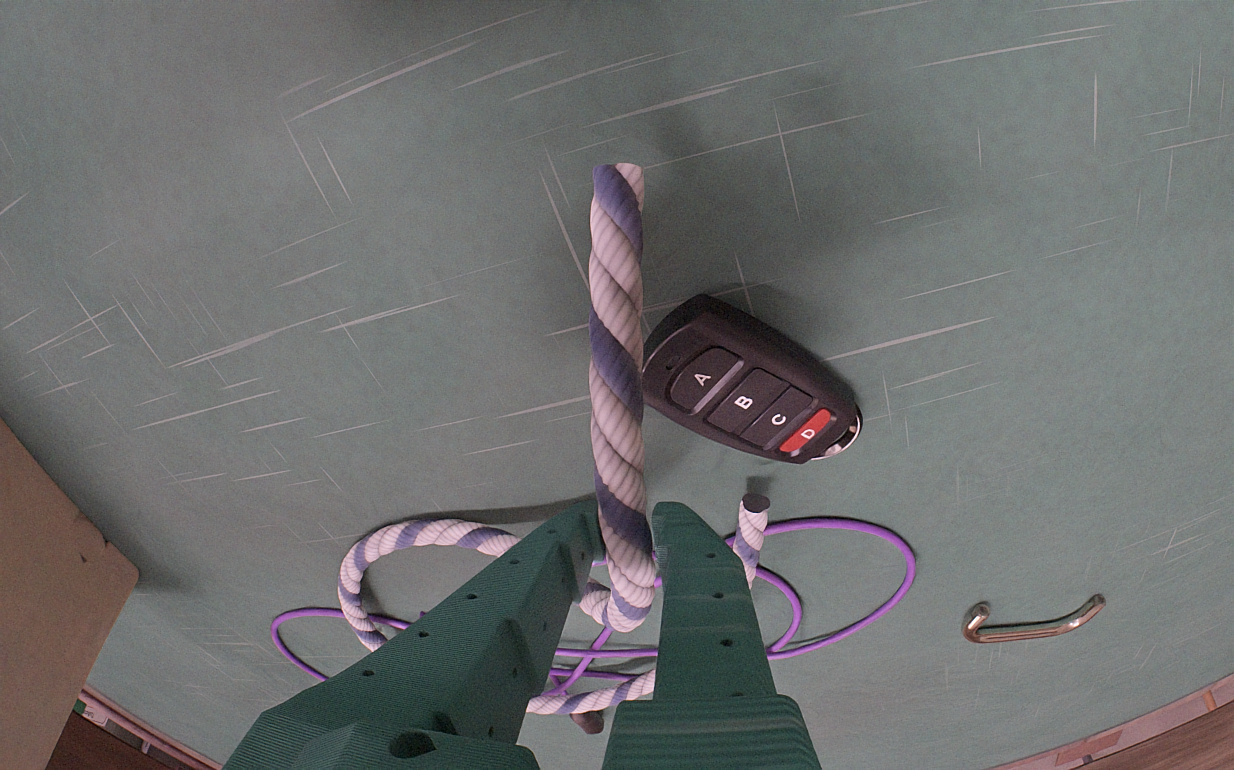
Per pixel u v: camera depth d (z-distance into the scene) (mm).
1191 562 287
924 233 153
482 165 130
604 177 102
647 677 244
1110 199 153
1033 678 342
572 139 130
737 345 150
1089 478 222
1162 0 125
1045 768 1266
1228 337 190
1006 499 220
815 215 147
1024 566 252
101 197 114
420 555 203
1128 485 229
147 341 140
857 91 131
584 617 234
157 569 203
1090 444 209
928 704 338
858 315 164
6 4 81
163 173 116
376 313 146
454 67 117
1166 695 449
